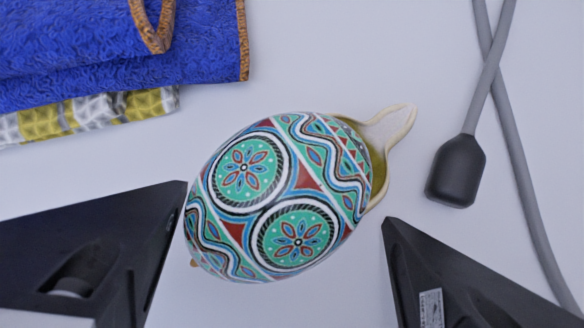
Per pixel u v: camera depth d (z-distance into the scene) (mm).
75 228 73
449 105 133
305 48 142
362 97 136
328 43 141
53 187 142
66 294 54
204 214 88
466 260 99
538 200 124
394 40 139
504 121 126
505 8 131
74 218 77
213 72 130
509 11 129
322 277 127
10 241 64
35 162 144
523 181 122
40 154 144
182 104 142
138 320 78
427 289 89
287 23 144
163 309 130
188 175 137
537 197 125
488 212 125
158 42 113
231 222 84
